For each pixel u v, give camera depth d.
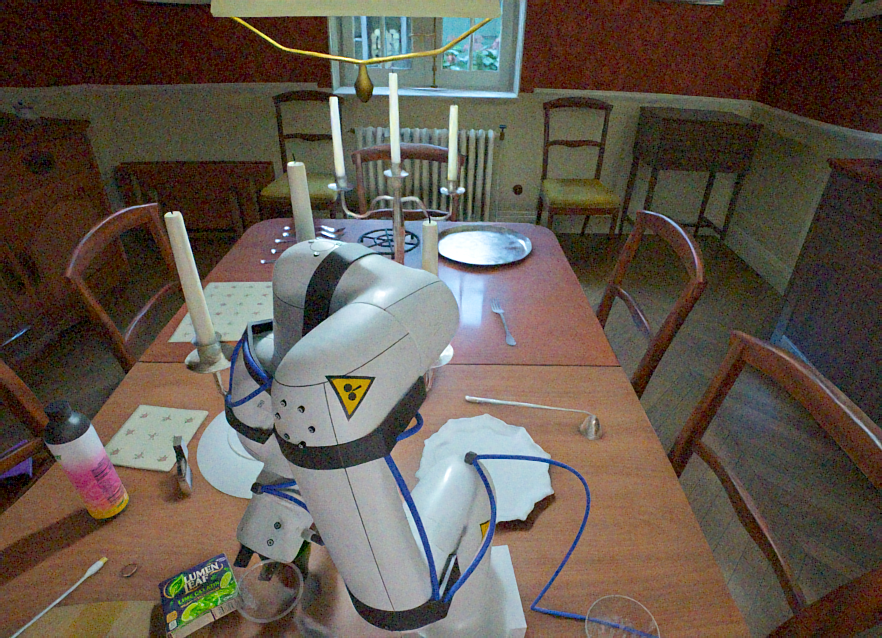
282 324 0.418
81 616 0.605
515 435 0.879
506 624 0.545
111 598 0.623
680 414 2.044
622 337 2.516
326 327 0.327
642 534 0.731
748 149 2.935
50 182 2.187
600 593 0.652
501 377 1.033
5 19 2.682
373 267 0.389
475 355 1.096
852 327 1.798
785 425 1.995
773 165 3.055
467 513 0.439
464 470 0.469
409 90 3.283
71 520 0.714
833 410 0.716
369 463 0.309
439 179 3.469
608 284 1.568
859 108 2.420
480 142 3.164
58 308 2.244
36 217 2.122
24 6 2.782
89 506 0.692
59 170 2.237
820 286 1.966
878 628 1.360
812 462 1.823
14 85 2.647
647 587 0.659
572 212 3.019
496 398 0.977
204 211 3.340
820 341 1.962
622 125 3.308
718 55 3.078
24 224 2.066
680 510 0.767
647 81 3.163
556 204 2.995
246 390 0.477
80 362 2.207
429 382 0.632
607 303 1.588
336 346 0.310
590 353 1.117
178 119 3.208
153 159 3.340
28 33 2.765
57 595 0.631
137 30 2.922
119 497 0.714
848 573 1.464
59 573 0.652
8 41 2.667
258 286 1.332
